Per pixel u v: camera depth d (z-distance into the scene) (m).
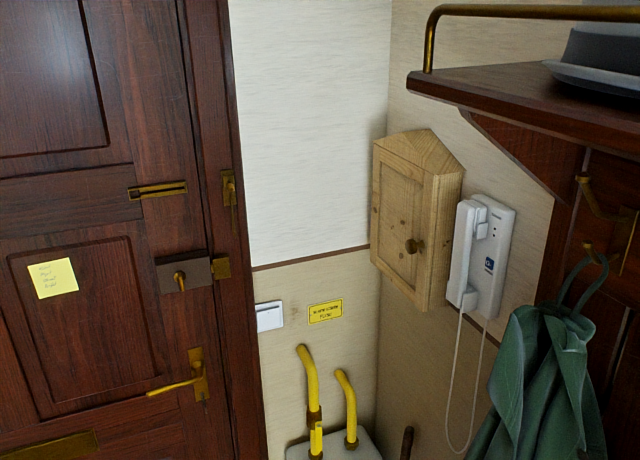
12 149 0.904
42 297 1.026
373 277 1.328
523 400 0.644
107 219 1.012
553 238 0.679
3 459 1.133
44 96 0.890
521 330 0.632
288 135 1.083
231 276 1.147
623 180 0.566
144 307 1.132
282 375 1.346
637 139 0.290
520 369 0.626
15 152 0.908
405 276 1.072
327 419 1.478
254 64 0.997
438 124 0.968
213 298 1.174
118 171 0.983
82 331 1.092
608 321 0.635
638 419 0.618
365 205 1.229
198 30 0.918
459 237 0.855
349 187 1.192
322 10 1.004
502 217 0.799
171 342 1.180
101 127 0.944
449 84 0.450
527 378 0.657
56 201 0.963
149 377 1.201
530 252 0.792
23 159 0.924
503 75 0.468
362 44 1.063
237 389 1.285
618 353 0.629
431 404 1.194
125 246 1.051
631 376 0.617
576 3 0.637
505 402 0.623
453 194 0.926
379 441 1.555
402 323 1.265
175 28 0.920
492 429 0.706
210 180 1.038
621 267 0.584
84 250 1.023
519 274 0.825
